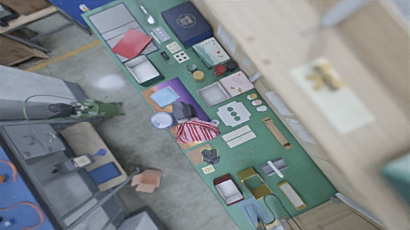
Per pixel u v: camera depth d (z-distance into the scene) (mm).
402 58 188
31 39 1375
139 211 1361
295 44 221
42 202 670
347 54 219
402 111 213
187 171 1441
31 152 778
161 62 679
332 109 212
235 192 634
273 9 225
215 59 638
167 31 690
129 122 1477
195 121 637
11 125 788
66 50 1532
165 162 1447
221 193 612
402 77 200
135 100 1493
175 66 677
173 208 1416
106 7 699
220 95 665
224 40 609
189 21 618
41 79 1151
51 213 672
